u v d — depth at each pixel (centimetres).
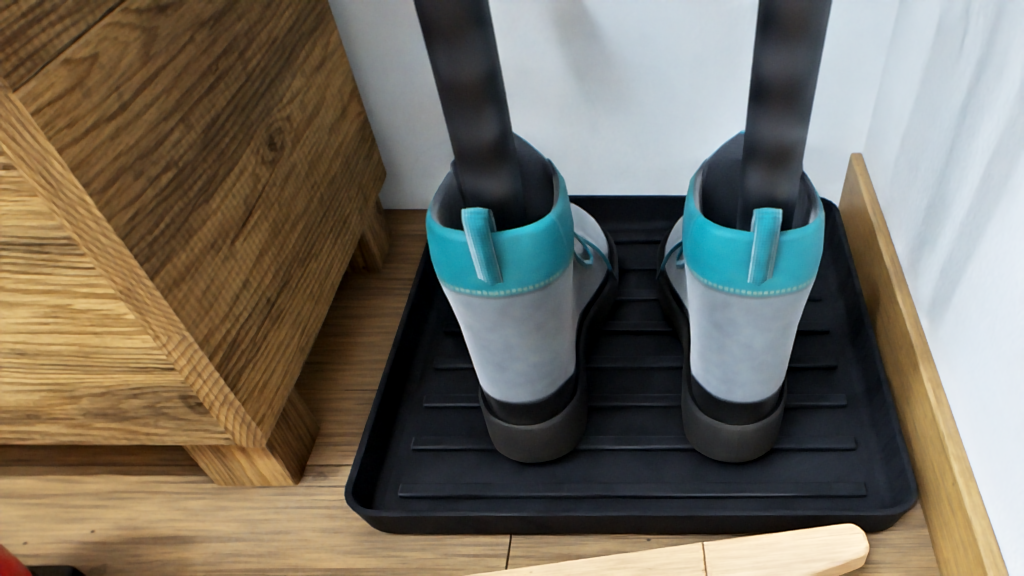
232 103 37.8
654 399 49.9
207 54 35.7
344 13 52.7
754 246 32.6
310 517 44.8
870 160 59.3
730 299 35.7
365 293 58.5
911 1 49.7
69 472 47.0
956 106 42.3
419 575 42.3
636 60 55.4
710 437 44.3
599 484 45.3
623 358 52.4
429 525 42.4
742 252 33.5
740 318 36.6
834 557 38.4
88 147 28.2
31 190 28.0
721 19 53.1
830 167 62.8
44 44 26.2
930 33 46.2
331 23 49.4
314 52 46.9
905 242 51.0
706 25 53.4
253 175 39.7
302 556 43.1
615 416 49.6
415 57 55.2
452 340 54.4
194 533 44.1
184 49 34.0
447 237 33.1
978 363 39.5
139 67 31.0
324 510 45.2
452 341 54.3
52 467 47.2
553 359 40.1
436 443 47.4
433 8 25.6
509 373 39.5
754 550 39.0
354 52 54.9
